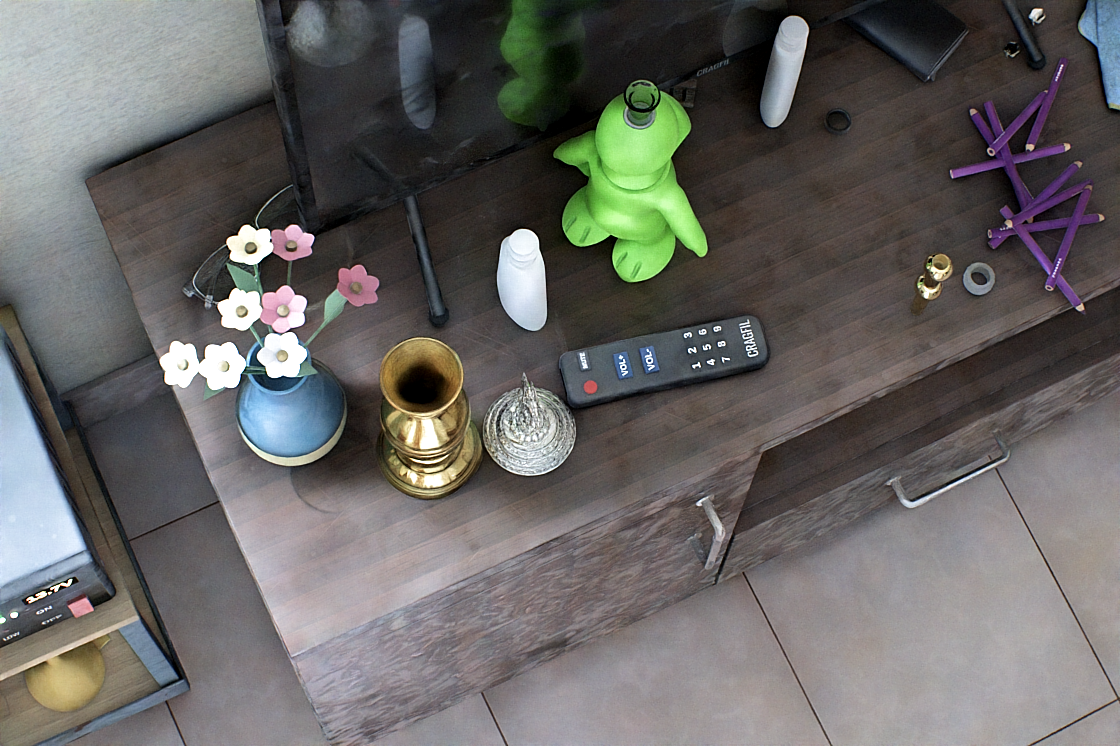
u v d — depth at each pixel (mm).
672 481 1730
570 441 1733
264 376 1612
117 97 1741
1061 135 1842
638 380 1740
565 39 1612
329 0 1403
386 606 1691
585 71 1678
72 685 2094
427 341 1581
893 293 1788
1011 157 1810
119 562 2167
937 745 2211
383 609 1690
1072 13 1884
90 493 2191
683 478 1731
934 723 2219
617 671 2234
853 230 1807
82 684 2100
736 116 1841
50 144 1758
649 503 1747
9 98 1663
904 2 1861
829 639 2249
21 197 1814
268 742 2202
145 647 1968
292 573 1699
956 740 2213
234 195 1809
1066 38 1875
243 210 1804
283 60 1449
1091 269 1799
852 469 2041
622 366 1742
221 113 1847
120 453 2305
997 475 2313
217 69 1776
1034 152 1817
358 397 1750
